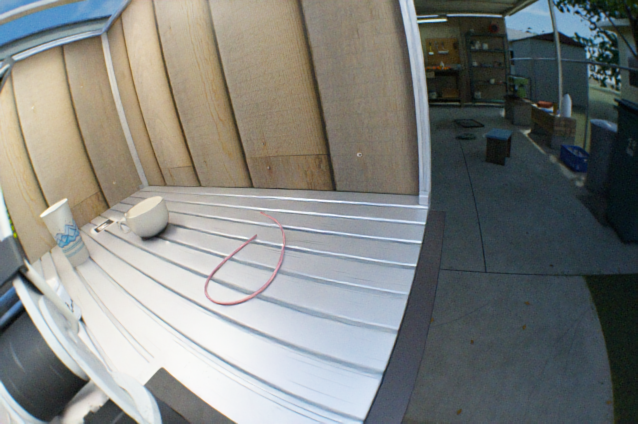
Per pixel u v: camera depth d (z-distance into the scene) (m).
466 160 2.432
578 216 1.221
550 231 1.218
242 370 0.232
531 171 1.941
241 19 0.455
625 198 0.813
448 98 5.212
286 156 0.581
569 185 1.569
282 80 0.492
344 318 0.273
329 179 0.558
